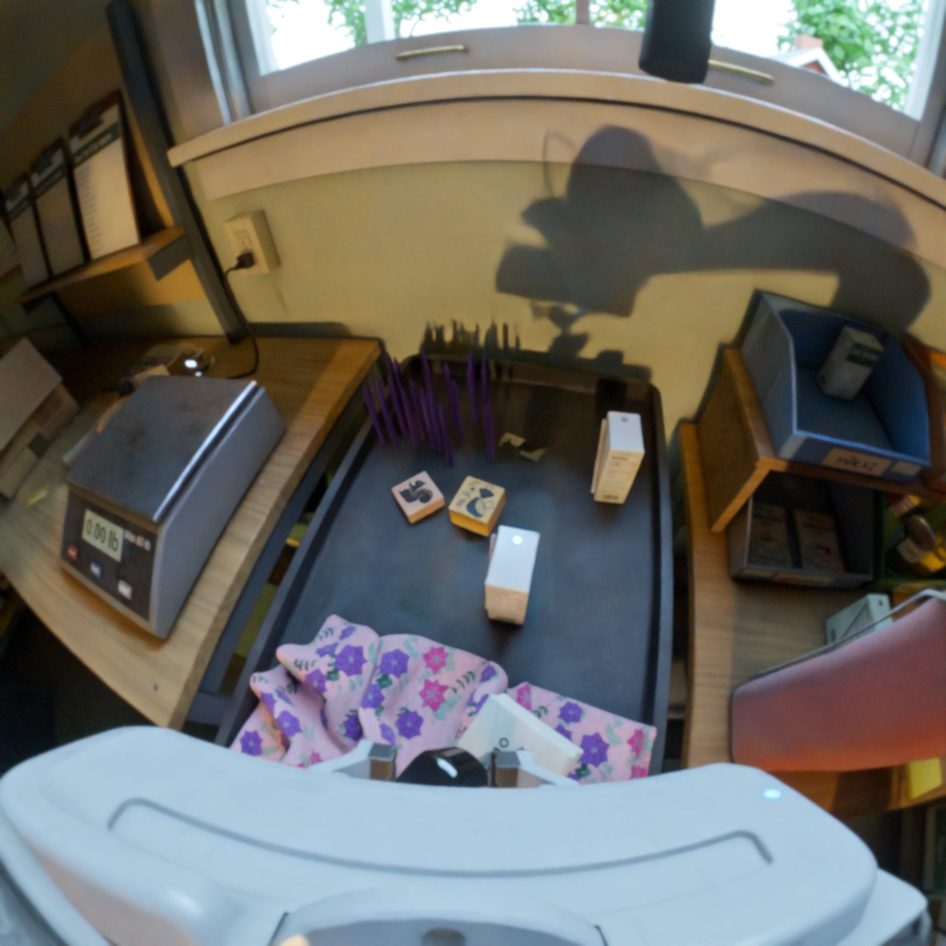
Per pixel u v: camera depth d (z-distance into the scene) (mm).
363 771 111
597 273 561
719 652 446
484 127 410
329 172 489
